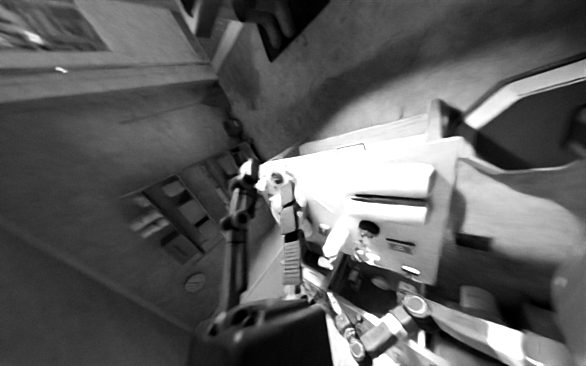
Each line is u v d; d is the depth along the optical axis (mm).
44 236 1301
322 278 1961
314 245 2705
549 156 632
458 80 811
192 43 1816
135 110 1657
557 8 572
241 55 1604
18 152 1196
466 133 757
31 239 1244
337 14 960
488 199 1011
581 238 270
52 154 1305
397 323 554
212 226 2060
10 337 778
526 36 636
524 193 893
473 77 776
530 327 1066
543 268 1035
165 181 1885
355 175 533
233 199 128
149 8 1576
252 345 68
